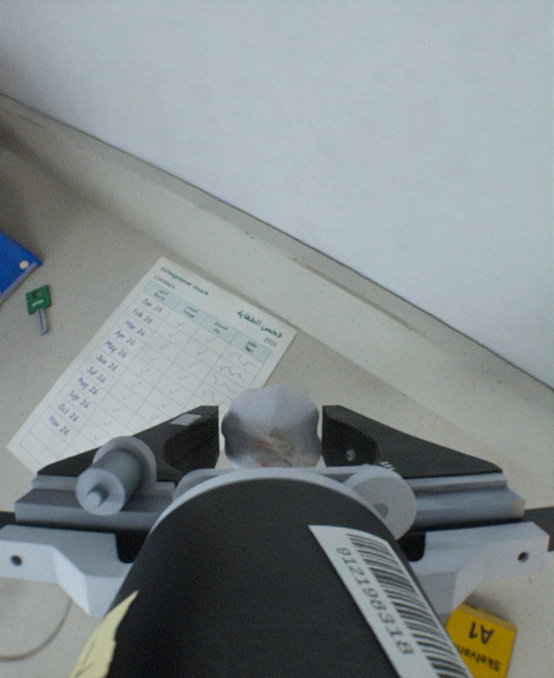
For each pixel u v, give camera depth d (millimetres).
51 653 193
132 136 230
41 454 245
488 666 176
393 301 197
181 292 302
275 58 125
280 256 214
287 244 214
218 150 191
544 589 207
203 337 285
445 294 175
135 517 77
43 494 82
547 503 230
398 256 175
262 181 192
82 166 286
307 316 260
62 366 276
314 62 117
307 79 125
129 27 150
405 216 152
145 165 245
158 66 162
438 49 92
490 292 155
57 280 310
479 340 186
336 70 115
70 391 266
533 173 103
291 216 202
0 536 70
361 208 164
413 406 262
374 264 192
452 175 122
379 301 197
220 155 194
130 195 275
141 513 77
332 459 146
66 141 263
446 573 62
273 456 138
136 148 240
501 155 105
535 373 177
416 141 120
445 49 90
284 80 131
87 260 319
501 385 179
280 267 226
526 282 138
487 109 97
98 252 323
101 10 150
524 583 209
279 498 53
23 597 206
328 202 175
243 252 239
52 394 265
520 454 226
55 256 322
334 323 243
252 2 111
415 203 143
